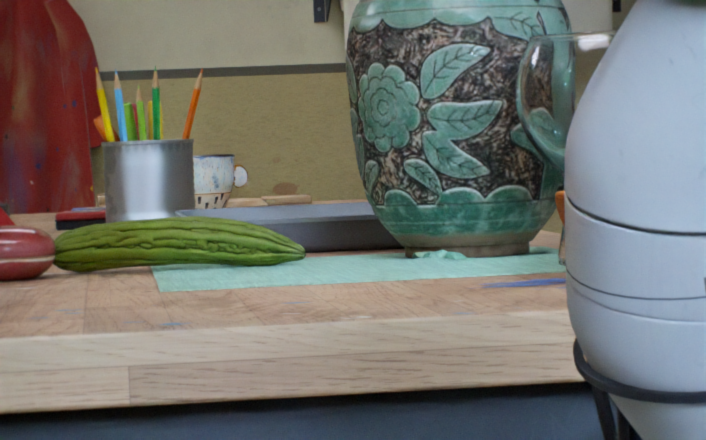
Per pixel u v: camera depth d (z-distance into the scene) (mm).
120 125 2149
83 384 1017
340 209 2030
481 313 1042
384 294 1195
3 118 4591
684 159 652
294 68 4713
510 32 1457
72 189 4613
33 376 1014
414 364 1037
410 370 1037
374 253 1641
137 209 2079
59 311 1166
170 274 1454
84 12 4651
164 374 1022
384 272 1379
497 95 1456
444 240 1491
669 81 655
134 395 1021
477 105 1454
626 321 679
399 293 1198
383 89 1476
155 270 1510
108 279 1444
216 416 1056
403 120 1468
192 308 1148
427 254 1490
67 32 4581
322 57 4720
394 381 1036
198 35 4684
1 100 4582
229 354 1026
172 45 4677
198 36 4684
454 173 1461
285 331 1029
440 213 1475
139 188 2078
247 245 1495
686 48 653
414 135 1465
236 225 1501
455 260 1475
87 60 4595
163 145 2080
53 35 4604
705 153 650
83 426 1048
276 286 1301
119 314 1127
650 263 666
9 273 1456
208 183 2575
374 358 1035
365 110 1495
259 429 1059
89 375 1018
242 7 4694
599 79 684
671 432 693
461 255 1488
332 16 4719
